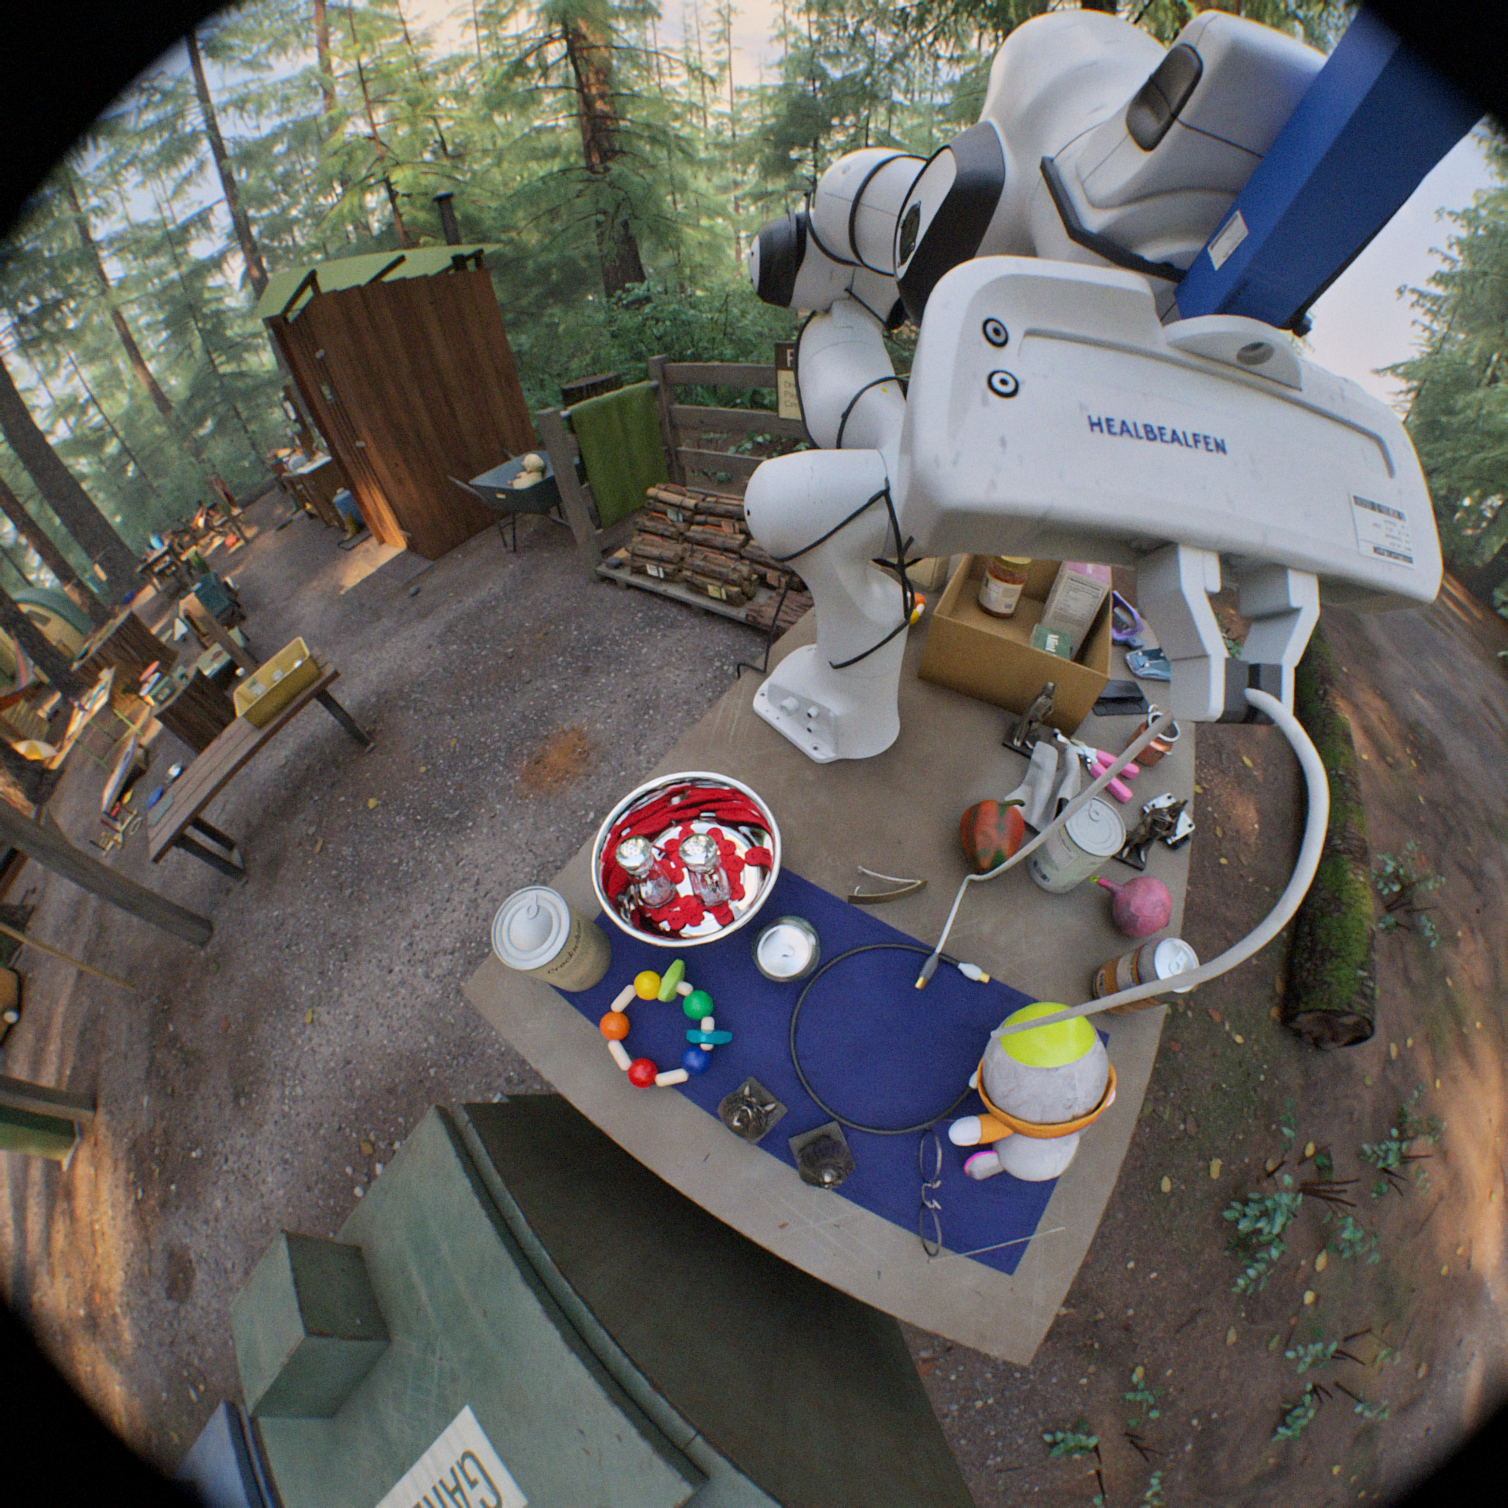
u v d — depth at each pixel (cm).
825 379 40.4
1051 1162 30.0
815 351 41.4
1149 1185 90.7
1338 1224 59.3
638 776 181.0
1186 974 11.1
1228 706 10.0
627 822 53.5
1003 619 84.6
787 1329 34.0
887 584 50.0
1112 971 42.2
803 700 63.2
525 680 215.7
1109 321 7.9
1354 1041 92.2
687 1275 36.8
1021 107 7.5
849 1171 30.7
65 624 338.5
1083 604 68.6
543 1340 20.3
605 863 49.6
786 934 47.3
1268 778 174.6
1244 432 8.2
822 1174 28.1
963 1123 34.1
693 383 220.8
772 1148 38.2
